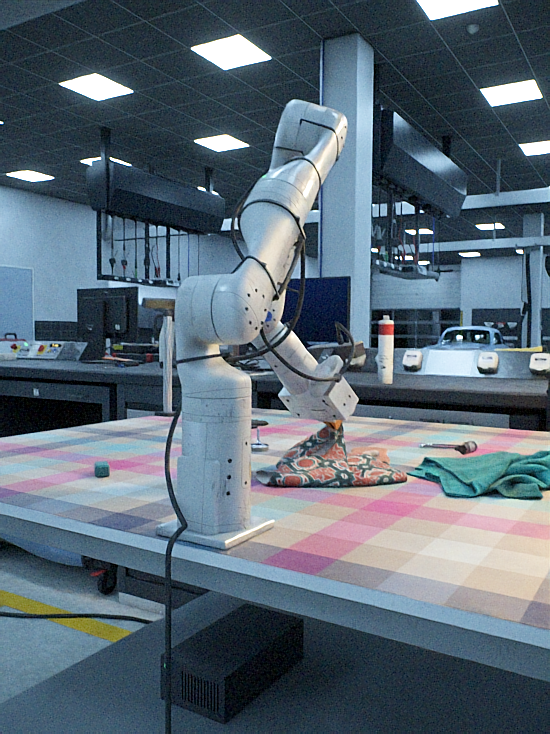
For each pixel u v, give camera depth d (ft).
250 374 8.425
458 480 3.741
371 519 3.058
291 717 5.197
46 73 22.369
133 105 25.455
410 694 5.545
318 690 5.595
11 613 8.692
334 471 3.733
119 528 2.882
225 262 59.948
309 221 38.105
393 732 5.011
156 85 23.376
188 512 2.740
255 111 26.023
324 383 3.713
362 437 5.499
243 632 5.837
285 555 2.550
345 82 19.332
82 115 26.679
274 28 18.931
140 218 30.270
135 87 23.583
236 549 2.616
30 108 25.891
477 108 25.442
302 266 3.160
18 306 40.696
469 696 5.521
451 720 5.174
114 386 9.225
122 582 9.107
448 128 27.911
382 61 21.131
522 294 47.528
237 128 28.201
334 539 2.755
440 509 3.244
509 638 1.982
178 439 5.311
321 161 3.293
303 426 6.124
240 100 24.809
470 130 28.180
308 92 23.925
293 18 18.303
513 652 2.010
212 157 32.887
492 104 24.920
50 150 31.864
